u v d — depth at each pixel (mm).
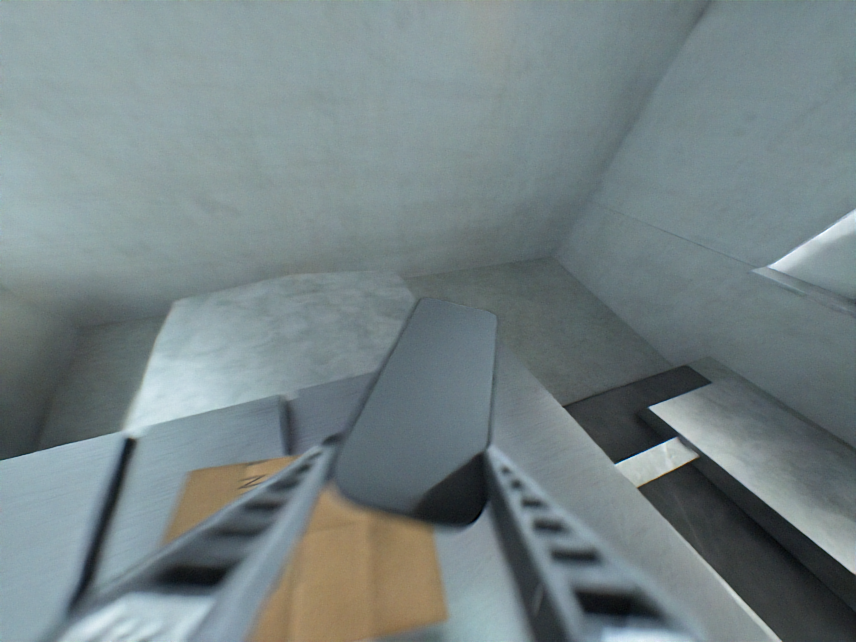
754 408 565
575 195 877
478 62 512
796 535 407
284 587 171
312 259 762
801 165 508
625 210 810
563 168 775
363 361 450
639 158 738
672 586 181
